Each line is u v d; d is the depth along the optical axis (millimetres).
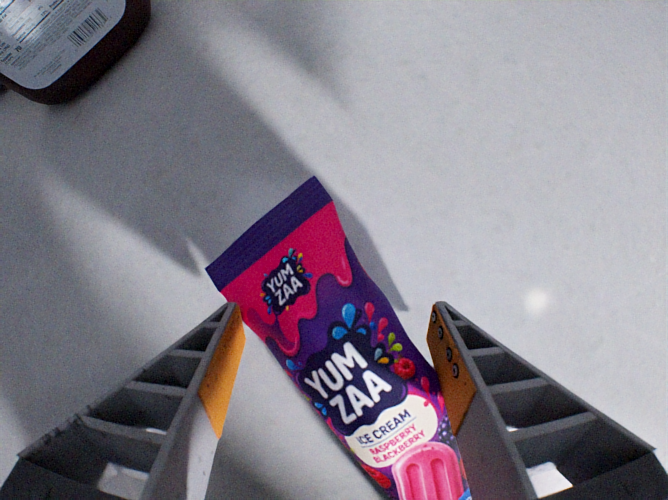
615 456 52
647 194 127
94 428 58
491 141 139
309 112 150
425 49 150
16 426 140
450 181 138
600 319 121
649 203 126
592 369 118
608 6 147
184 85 161
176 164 153
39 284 152
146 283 145
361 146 145
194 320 140
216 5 170
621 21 144
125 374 139
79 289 148
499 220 134
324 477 123
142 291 144
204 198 148
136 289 145
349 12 159
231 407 132
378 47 153
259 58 158
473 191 137
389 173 141
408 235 137
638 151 131
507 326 126
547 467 68
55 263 153
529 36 147
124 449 61
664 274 120
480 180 137
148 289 144
